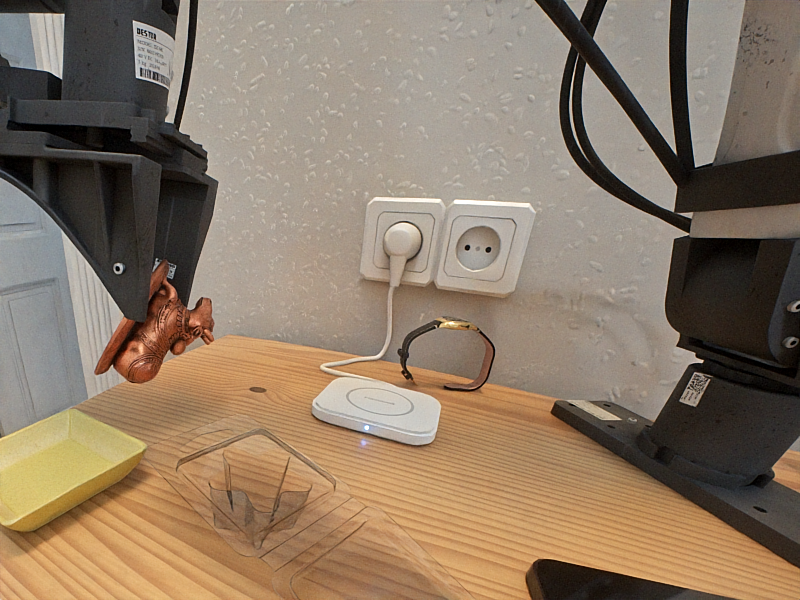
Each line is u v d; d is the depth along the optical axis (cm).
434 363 39.0
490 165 28.0
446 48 25.5
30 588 15.1
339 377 34.8
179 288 24.2
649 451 20.8
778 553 14.7
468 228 30.6
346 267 39.1
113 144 18.0
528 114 25.0
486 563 15.6
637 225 24.7
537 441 24.7
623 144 23.0
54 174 16.7
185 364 38.2
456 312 35.4
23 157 15.9
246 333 49.8
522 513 18.2
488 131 26.9
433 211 31.4
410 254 32.9
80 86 15.3
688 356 26.4
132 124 14.8
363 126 31.4
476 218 29.8
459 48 25.1
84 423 24.1
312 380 34.0
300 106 33.1
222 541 17.5
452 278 33.3
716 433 17.5
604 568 14.8
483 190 29.2
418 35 25.9
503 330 33.7
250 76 33.7
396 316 38.9
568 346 31.2
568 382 32.5
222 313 50.1
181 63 36.1
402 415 25.6
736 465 17.3
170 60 16.2
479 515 18.3
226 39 32.9
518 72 24.1
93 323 61.1
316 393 31.5
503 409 29.3
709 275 16.1
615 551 15.6
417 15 25.3
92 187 16.9
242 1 30.5
